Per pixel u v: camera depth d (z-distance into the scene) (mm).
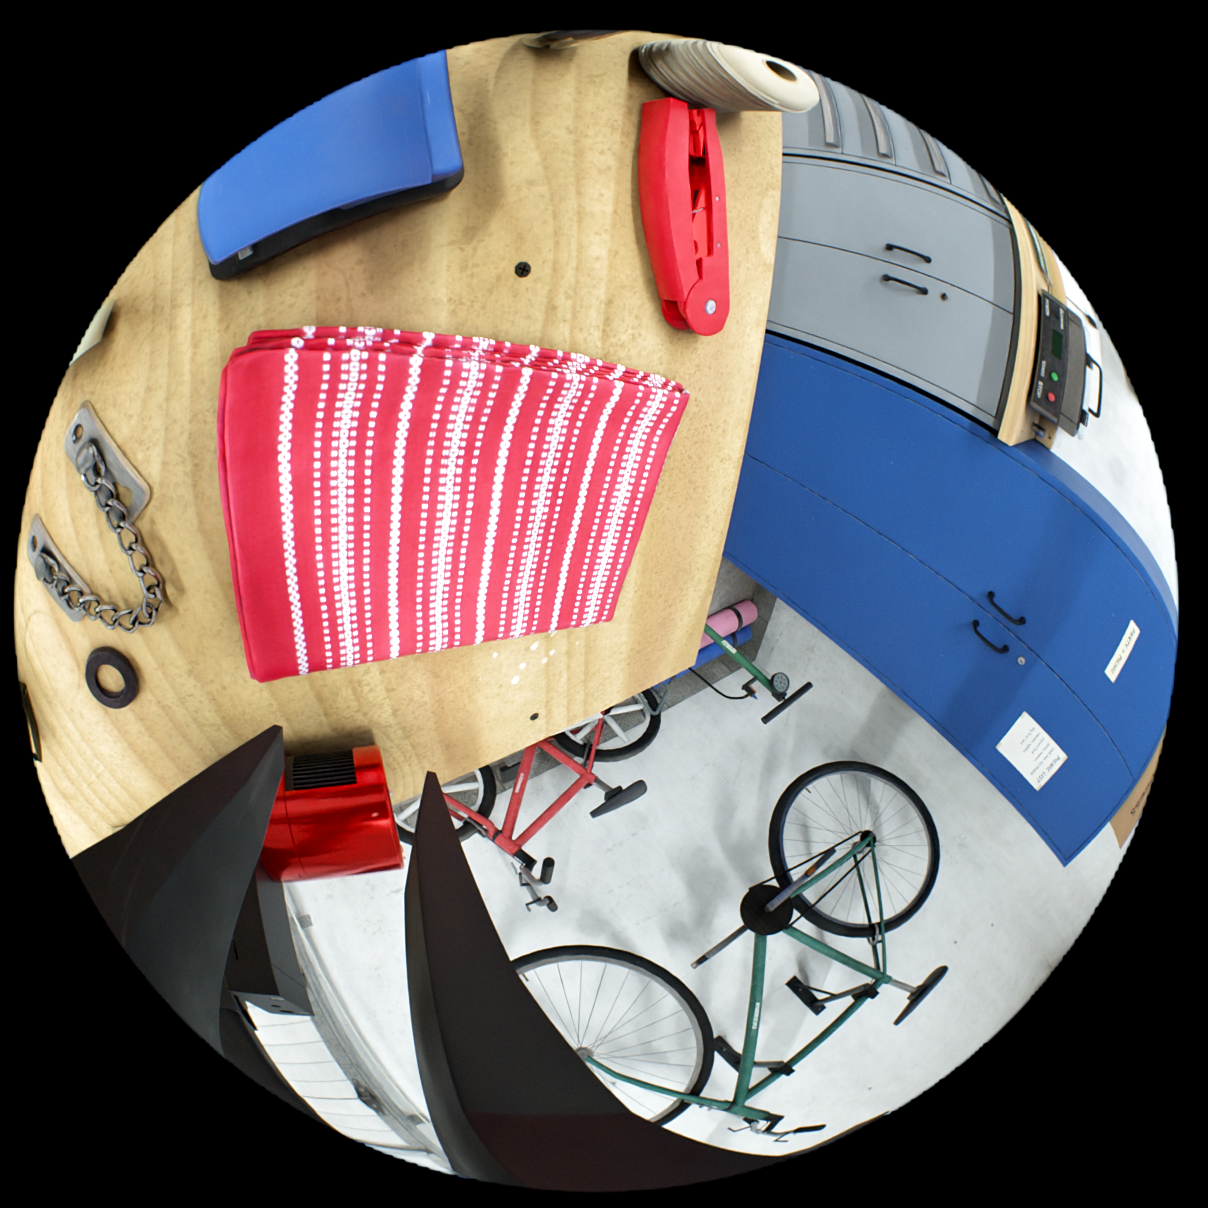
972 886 1441
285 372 142
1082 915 735
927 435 970
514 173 152
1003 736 980
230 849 50
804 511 1397
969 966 1132
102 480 113
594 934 1445
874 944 1086
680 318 239
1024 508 800
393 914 1422
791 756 2030
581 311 216
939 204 588
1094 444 758
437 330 186
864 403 1090
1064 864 741
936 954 1237
